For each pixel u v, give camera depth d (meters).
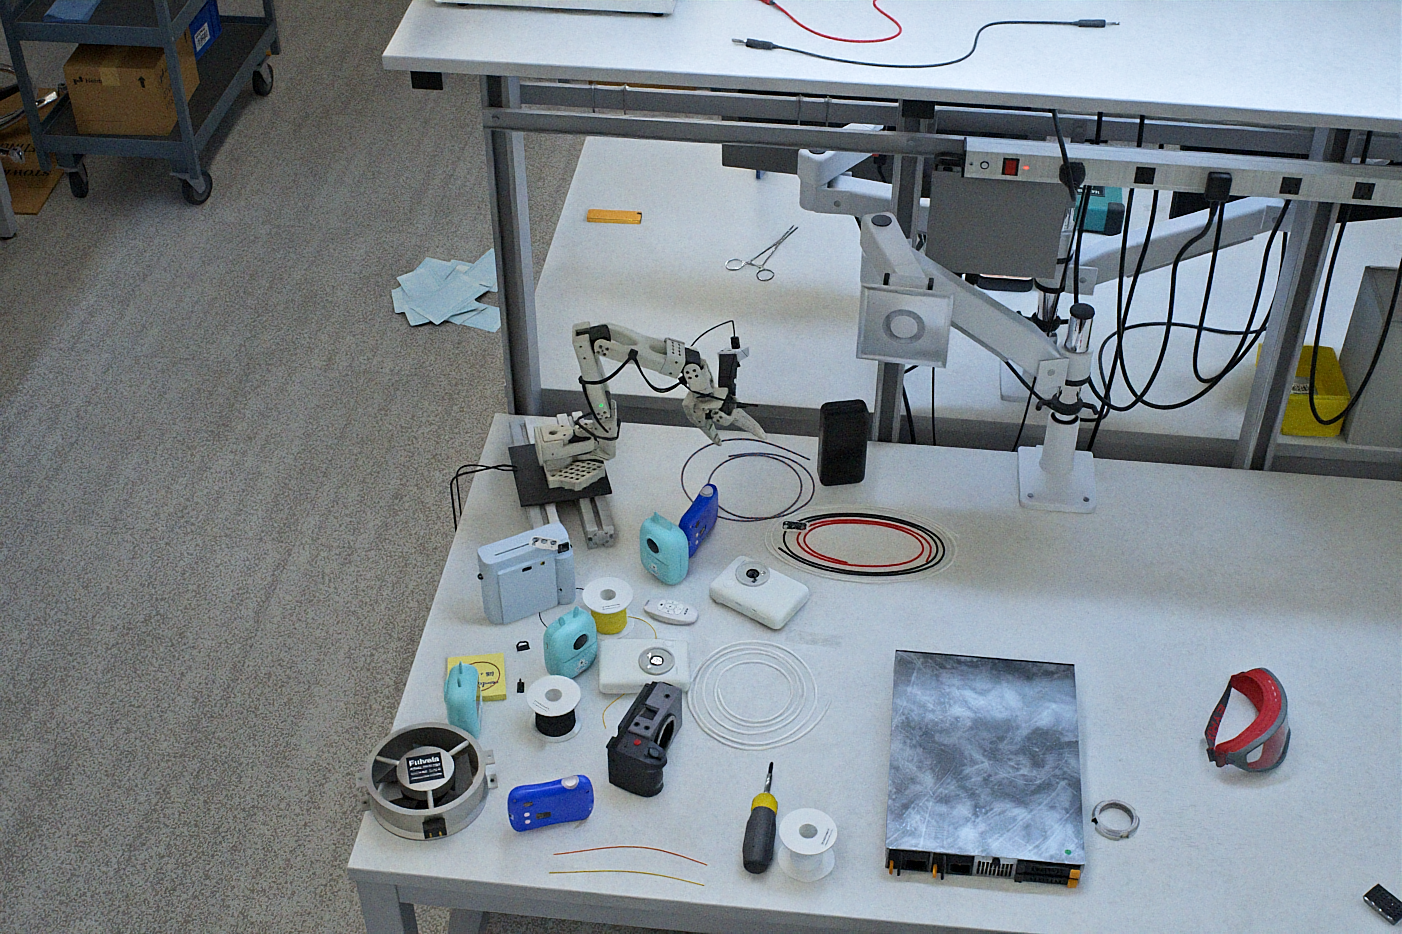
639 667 2.366
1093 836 2.197
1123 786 2.258
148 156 4.668
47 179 4.935
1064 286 2.739
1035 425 2.820
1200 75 2.019
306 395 4.201
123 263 4.627
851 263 3.165
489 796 2.244
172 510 3.887
